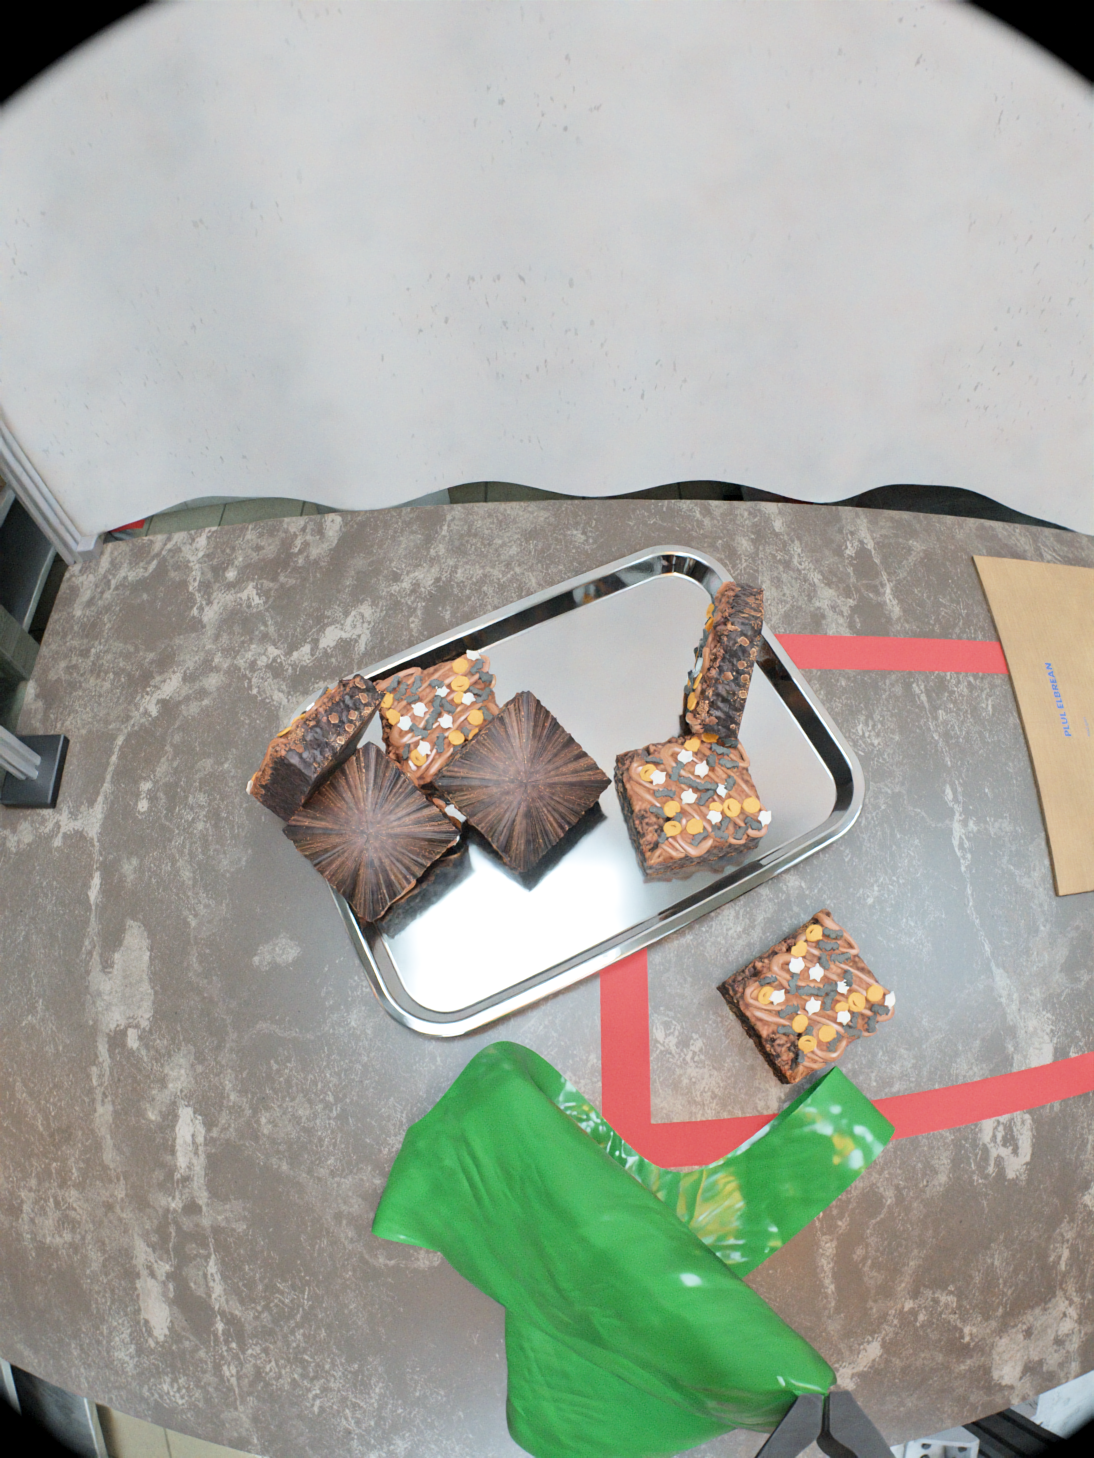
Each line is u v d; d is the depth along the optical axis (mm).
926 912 470
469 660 510
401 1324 369
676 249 407
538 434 561
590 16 247
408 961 467
